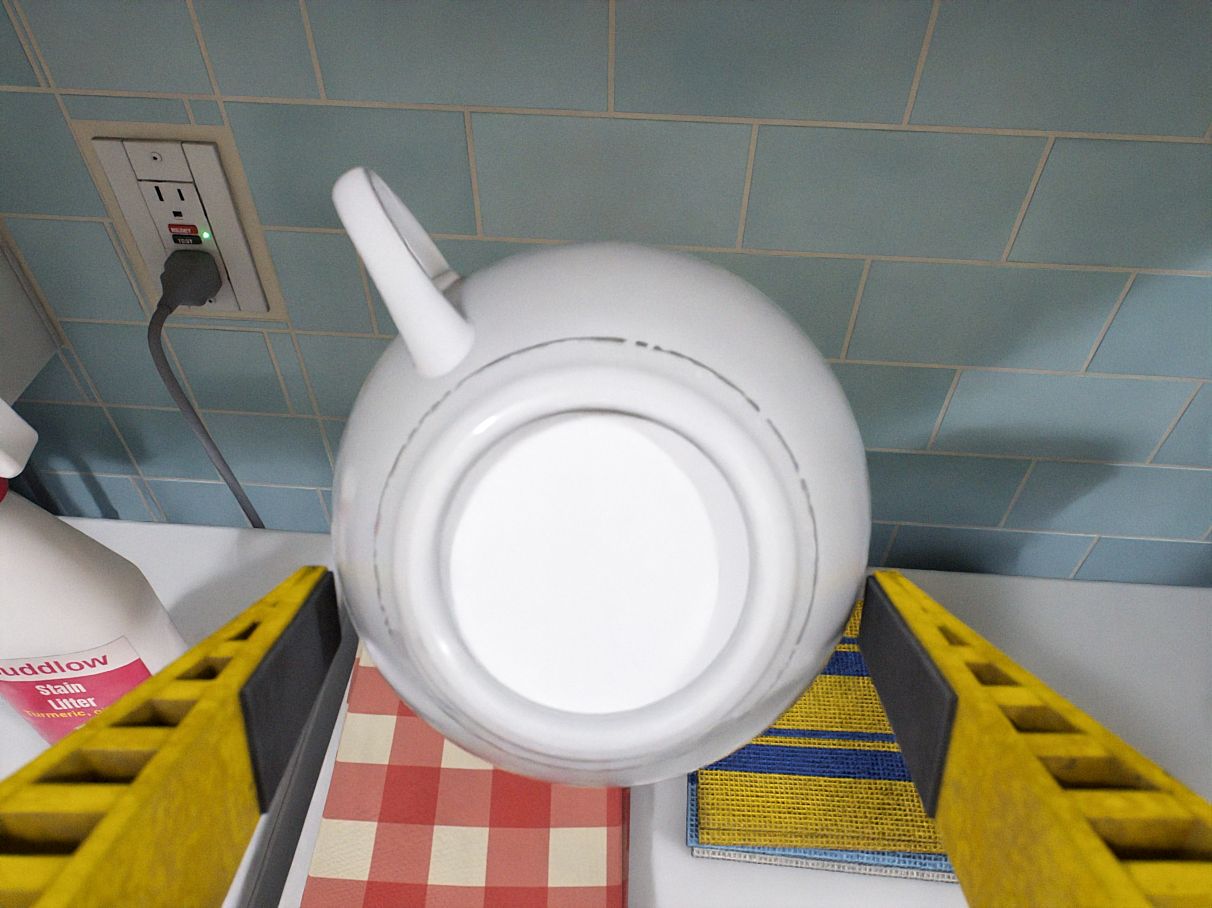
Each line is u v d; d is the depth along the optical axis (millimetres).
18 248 538
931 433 597
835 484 119
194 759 92
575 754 112
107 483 697
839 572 120
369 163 480
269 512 710
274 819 470
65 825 82
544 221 499
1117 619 553
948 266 502
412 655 114
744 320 123
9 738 486
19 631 388
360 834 415
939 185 467
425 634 109
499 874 403
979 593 566
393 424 117
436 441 109
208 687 102
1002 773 92
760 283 519
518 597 114
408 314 118
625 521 112
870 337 542
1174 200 464
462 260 522
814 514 114
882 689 128
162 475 685
